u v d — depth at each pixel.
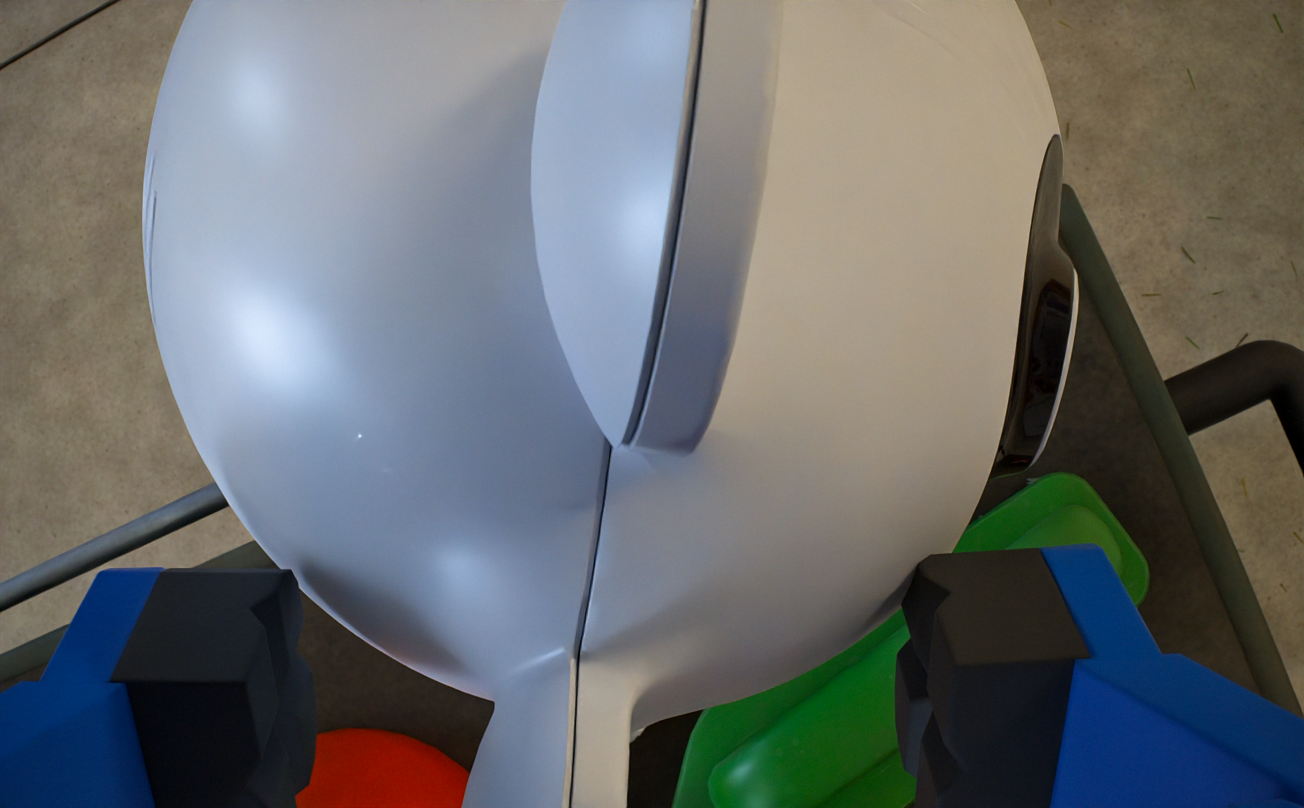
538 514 0.090
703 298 0.065
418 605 0.098
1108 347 0.466
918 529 0.102
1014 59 0.111
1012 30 0.115
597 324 0.070
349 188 0.093
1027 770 0.099
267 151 0.099
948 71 0.102
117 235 1.452
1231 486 1.208
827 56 0.095
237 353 0.101
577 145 0.069
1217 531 0.455
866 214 0.093
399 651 0.109
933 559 0.107
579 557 0.091
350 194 0.093
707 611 0.094
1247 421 1.212
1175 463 0.460
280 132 0.098
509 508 0.090
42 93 1.497
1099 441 0.462
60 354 1.447
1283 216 1.228
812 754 0.385
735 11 0.062
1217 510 0.457
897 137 0.096
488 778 0.097
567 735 0.091
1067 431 0.465
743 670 0.101
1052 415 0.117
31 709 0.090
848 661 0.434
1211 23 1.263
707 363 0.067
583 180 0.068
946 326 0.098
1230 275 1.231
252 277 0.099
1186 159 1.252
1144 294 1.244
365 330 0.092
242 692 0.094
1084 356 0.467
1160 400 0.464
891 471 0.096
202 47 0.111
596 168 0.067
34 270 1.467
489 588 0.093
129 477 1.412
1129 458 0.460
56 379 1.444
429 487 0.091
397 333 0.091
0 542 1.433
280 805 0.102
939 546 0.109
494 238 0.089
